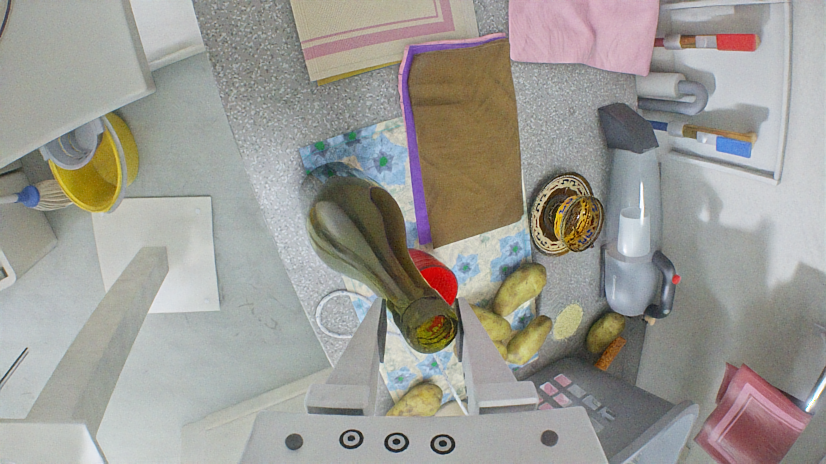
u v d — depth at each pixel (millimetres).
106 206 901
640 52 485
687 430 548
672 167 628
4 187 778
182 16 665
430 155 443
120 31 129
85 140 881
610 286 631
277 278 1447
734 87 446
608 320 688
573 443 107
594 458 101
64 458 347
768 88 395
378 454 107
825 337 394
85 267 1104
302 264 441
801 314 447
